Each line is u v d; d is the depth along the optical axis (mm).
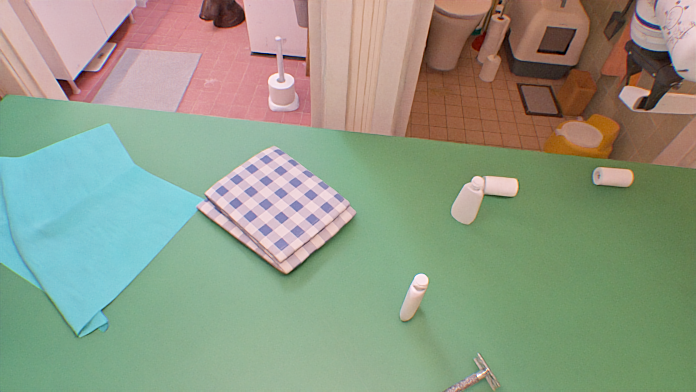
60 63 2137
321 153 1045
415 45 1093
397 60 982
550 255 895
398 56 974
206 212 887
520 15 2545
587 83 2389
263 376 711
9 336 728
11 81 1146
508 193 965
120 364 710
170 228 882
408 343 760
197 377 704
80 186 938
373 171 1017
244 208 867
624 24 2166
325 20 932
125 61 2514
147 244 855
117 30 2727
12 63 1117
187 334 748
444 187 998
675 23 527
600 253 906
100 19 2383
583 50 2557
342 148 1060
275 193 894
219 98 2362
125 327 749
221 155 1022
